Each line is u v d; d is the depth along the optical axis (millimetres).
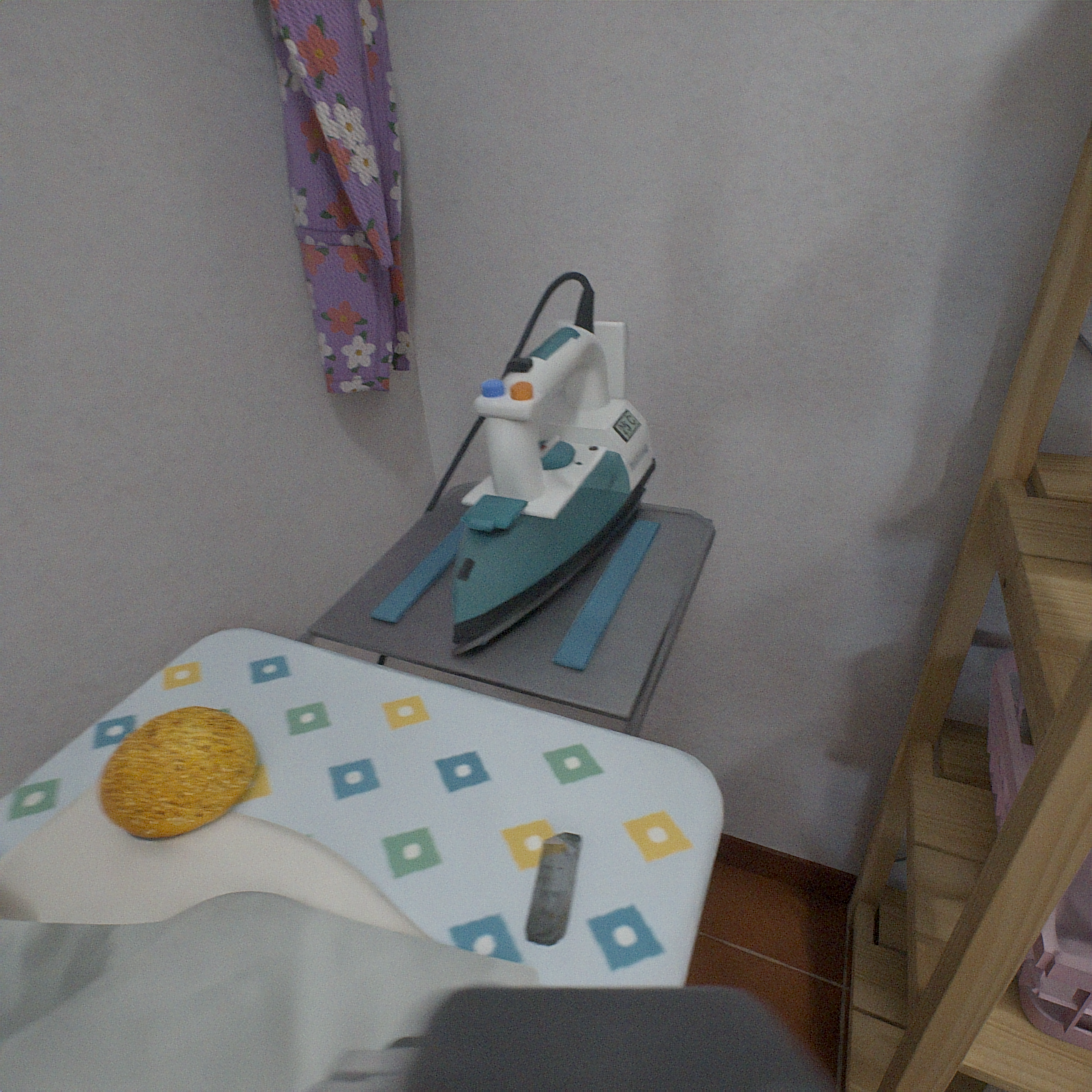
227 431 681
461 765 353
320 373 789
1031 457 661
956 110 590
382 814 331
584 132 720
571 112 716
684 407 834
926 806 778
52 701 561
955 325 673
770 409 792
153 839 327
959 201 621
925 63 583
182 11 566
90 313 538
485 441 984
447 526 581
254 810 338
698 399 821
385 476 939
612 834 314
